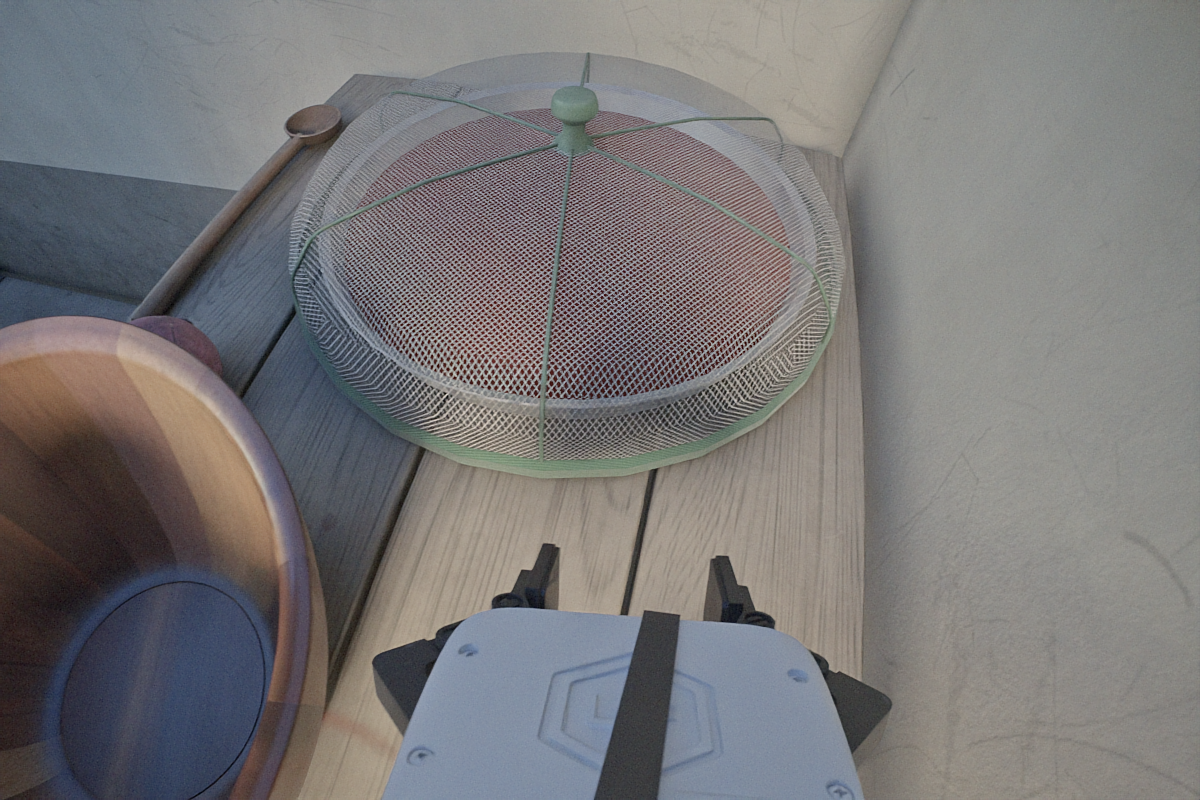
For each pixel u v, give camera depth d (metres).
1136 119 0.190
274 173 0.456
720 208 0.352
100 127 0.815
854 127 0.595
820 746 0.105
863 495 0.346
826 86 0.563
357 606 0.292
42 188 0.987
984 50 0.322
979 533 0.251
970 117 0.331
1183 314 0.160
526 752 0.100
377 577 0.299
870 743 0.136
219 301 0.393
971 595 0.245
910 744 0.257
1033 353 0.237
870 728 0.134
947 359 0.317
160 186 0.920
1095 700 0.162
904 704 0.274
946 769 0.225
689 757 0.100
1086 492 0.189
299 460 0.331
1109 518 0.176
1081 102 0.224
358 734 0.256
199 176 0.880
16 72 0.736
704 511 0.334
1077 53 0.230
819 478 0.350
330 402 0.354
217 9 0.608
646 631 0.140
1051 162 0.242
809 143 0.627
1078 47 0.230
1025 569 0.213
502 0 0.556
